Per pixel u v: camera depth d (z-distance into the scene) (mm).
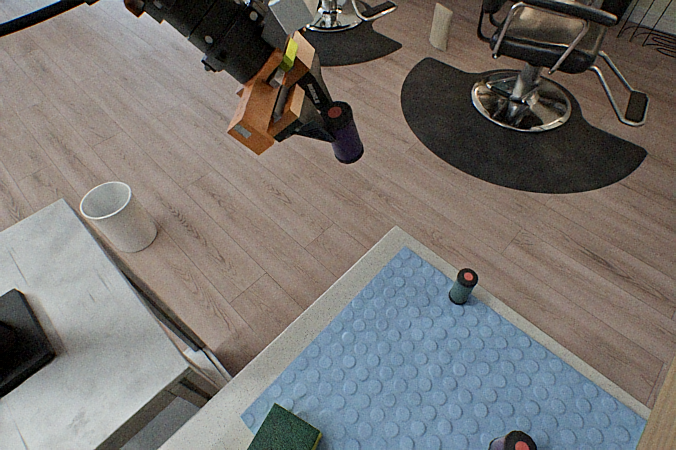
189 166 2017
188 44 2792
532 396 504
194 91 2431
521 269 1611
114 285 586
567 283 1568
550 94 2280
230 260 1658
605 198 1842
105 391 492
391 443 474
